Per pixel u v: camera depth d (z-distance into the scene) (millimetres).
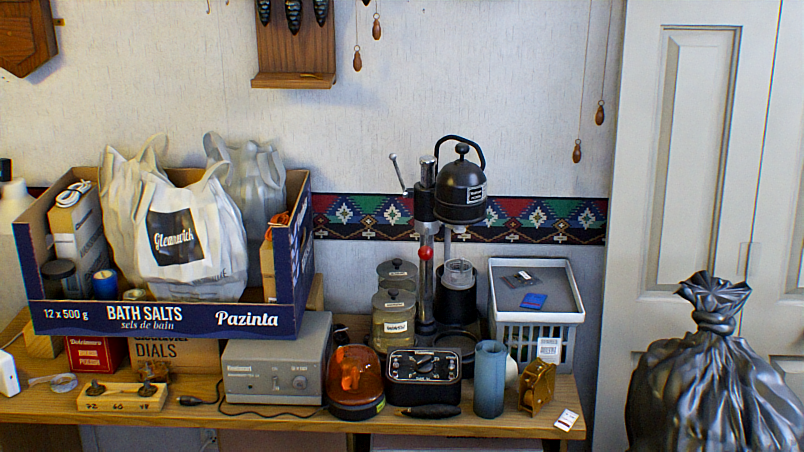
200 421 1745
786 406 1521
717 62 1742
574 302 1865
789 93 1747
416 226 1838
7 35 1827
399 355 1817
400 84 1892
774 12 1704
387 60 1871
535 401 1731
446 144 1947
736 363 1593
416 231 1843
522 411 1763
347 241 2062
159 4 1841
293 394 1756
